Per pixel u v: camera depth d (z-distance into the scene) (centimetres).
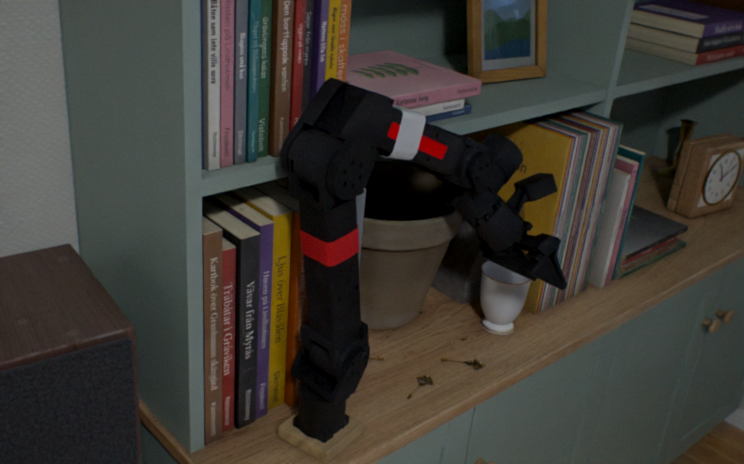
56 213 110.1
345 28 93.8
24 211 106.9
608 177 135.9
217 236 90.0
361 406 111.0
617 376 151.1
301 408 101.2
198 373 95.6
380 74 112.2
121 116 92.2
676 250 163.7
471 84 112.3
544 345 128.4
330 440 101.5
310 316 97.4
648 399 169.1
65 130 106.5
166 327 96.5
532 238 109.9
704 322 170.6
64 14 97.6
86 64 96.2
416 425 108.2
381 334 127.7
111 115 94.2
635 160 140.6
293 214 97.9
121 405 86.6
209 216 97.2
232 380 101.4
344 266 91.7
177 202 86.6
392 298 124.1
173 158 84.9
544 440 141.6
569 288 141.7
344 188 84.2
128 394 86.5
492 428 125.2
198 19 78.0
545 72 136.7
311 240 90.3
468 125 112.8
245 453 100.8
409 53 140.9
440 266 139.9
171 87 81.6
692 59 154.4
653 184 197.6
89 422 85.0
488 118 115.2
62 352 81.1
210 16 81.0
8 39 97.3
